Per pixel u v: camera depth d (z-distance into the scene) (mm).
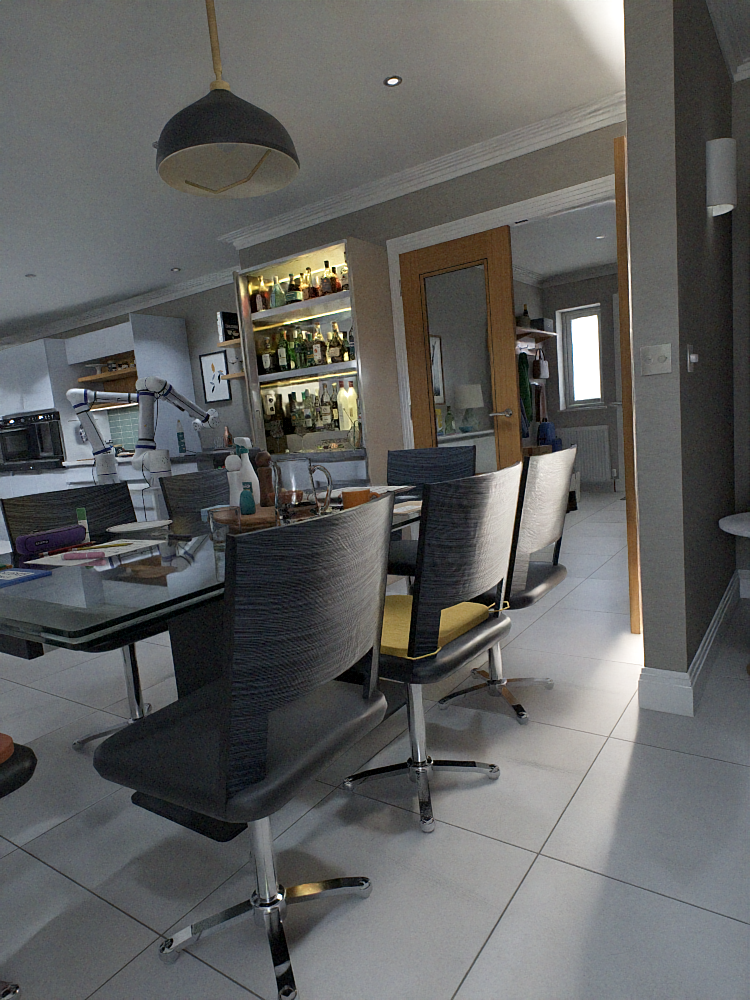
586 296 7083
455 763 1806
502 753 1933
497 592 1743
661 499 2009
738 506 3128
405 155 3514
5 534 7796
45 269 5082
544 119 3233
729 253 2884
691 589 2116
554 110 3150
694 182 2107
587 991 1133
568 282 7157
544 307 7365
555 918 1298
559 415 7472
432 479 2938
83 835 1721
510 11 2341
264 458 2060
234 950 1292
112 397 5373
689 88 2012
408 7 2263
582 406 7500
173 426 6029
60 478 6757
